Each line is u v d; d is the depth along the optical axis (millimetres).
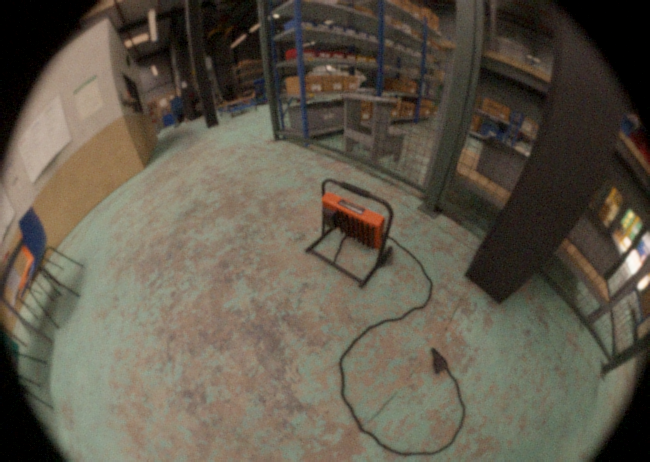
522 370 392
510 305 581
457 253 781
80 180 1130
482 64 377
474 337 527
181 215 1046
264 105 4676
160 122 7892
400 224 911
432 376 466
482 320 563
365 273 734
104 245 913
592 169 130
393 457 311
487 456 222
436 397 419
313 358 533
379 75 1546
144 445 215
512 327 517
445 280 693
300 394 459
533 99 335
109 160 1461
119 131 1360
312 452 338
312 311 638
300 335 583
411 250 801
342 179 1202
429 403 410
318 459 322
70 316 452
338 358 532
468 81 433
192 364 489
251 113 3705
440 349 521
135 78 1871
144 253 834
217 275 738
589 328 287
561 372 300
